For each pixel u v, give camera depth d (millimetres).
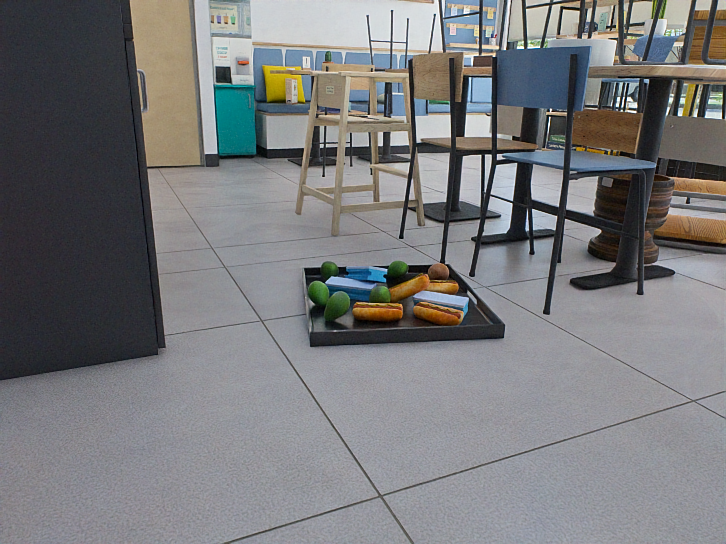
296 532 899
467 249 2443
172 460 1060
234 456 1075
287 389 1311
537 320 1728
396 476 1032
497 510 956
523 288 1995
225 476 1021
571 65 1551
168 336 1562
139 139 1283
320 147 5141
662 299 1924
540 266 2240
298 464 1058
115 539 877
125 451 1082
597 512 957
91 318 1360
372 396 1291
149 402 1245
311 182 3922
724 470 1070
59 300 1317
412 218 2968
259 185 3767
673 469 1070
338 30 5356
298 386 1325
